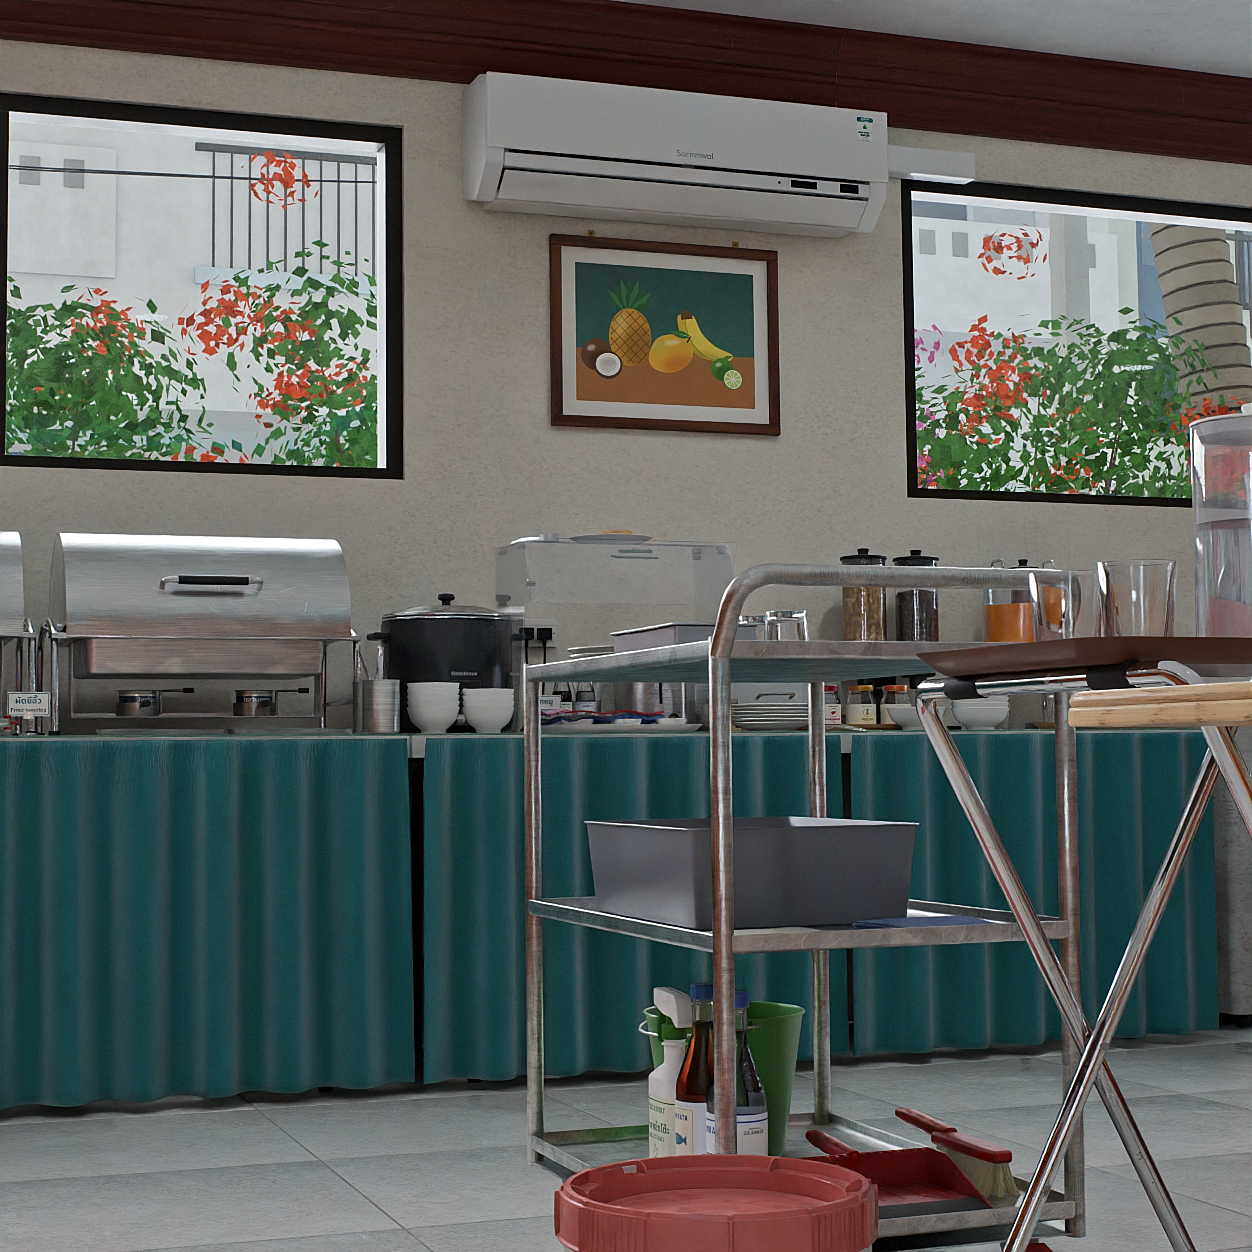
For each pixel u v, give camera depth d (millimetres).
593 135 5335
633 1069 4622
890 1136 3041
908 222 5904
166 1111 4314
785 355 5727
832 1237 2046
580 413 5509
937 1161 2742
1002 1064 4845
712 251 5651
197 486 5167
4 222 5069
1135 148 6128
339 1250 3071
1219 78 6170
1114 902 5106
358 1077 4422
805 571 2424
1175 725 1539
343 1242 3123
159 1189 3522
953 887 4961
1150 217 6229
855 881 2785
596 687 5283
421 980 5148
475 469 5410
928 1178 2764
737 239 5700
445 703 4642
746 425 5653
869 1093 4456
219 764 4368
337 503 5283
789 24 5699
